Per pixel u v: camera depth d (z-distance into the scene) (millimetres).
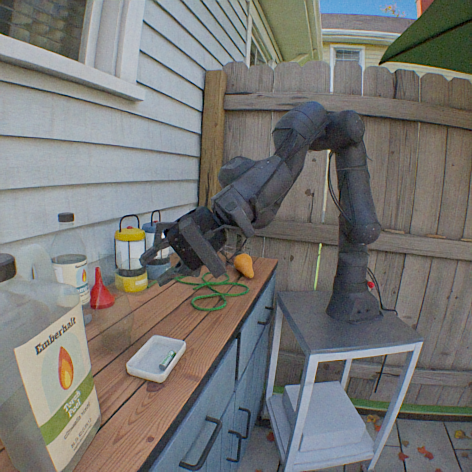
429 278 1303
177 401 425
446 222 1237
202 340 615
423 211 1265
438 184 1221
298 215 1451
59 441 249
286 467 910
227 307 786
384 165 1287
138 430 355
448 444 1123
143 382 465
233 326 685
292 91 1350
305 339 862
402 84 1188
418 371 1350
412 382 1369
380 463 1087
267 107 1363
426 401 1395
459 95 1110
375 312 1000
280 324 1240
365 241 870
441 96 1140
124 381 456
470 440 1113
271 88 1376
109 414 376
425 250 1256
